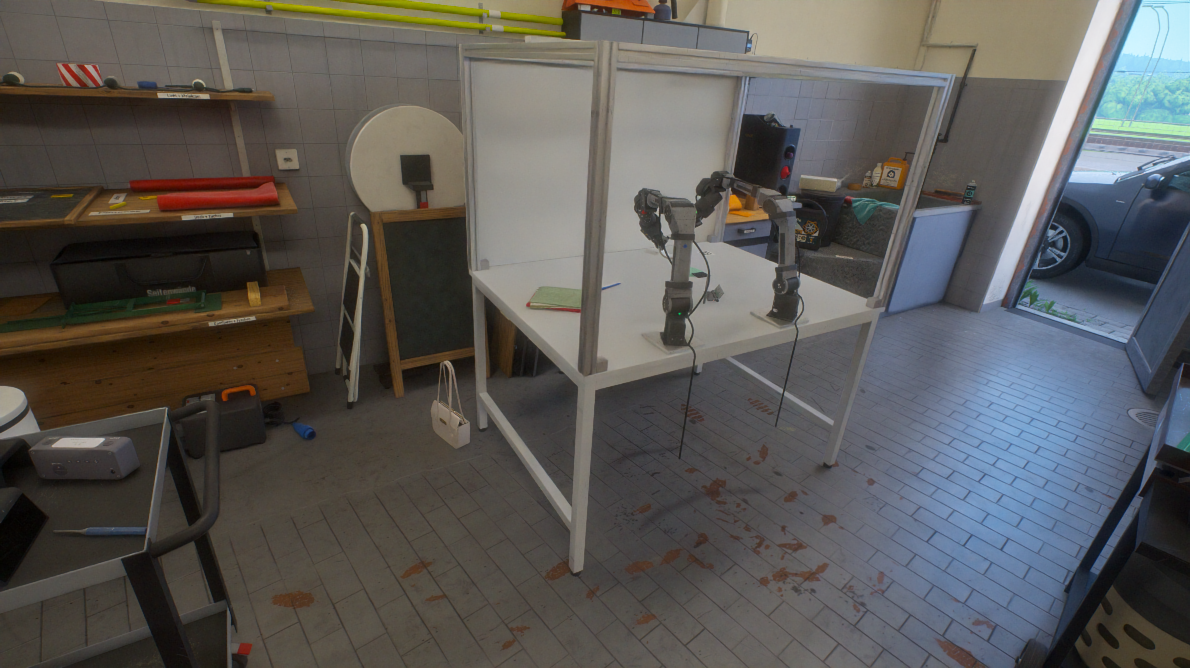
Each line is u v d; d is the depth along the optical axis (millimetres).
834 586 1971
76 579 864
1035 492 2507
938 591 1976
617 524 2180
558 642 1716
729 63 1419
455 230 2813
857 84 4378
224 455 2415
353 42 2563
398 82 2722
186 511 1377
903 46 4490
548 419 2806
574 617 1798
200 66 2321
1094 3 3637
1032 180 4120
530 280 2275
